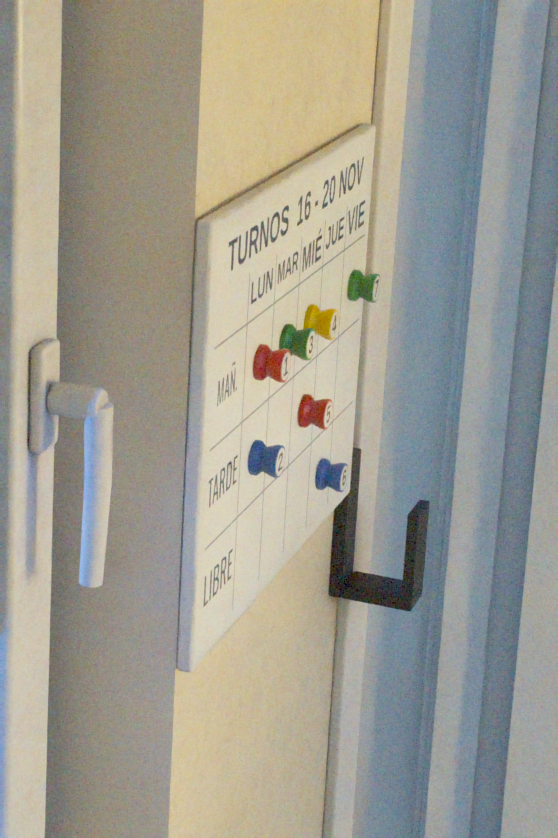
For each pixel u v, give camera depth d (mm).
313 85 1489
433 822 2915
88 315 1339
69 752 1446
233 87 1323
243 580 1464
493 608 2798
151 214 1301
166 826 1434
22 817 1340
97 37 1279
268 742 1649
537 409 2691
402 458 2815
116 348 1338
